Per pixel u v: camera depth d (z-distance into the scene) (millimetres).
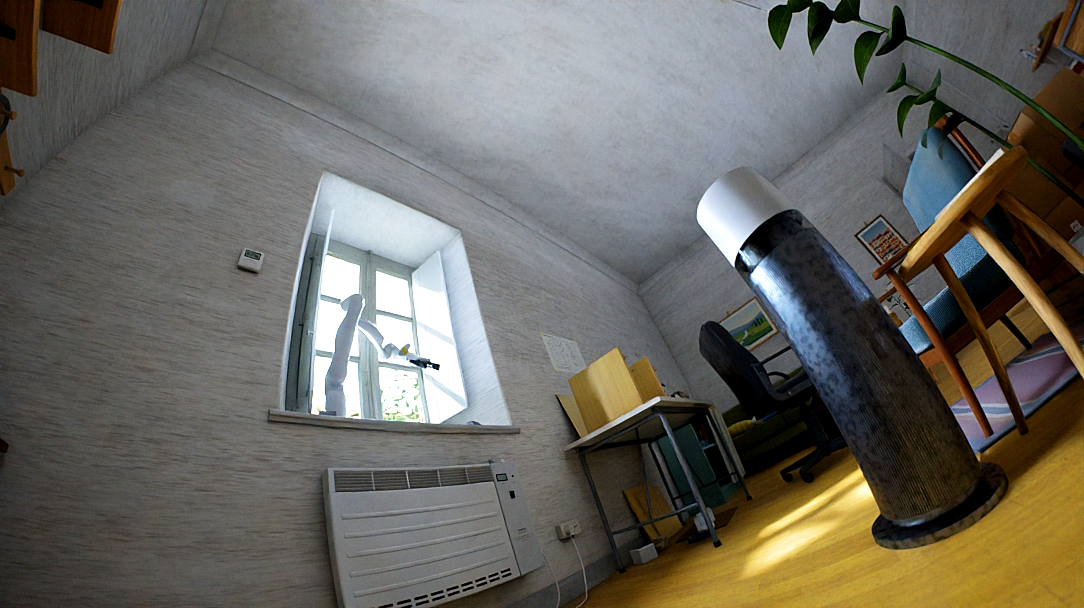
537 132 2585
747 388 1733
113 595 290
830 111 2987
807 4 685
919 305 631
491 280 2231
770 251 691
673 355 4498
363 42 1610
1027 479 235
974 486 327
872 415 488
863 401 504
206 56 1201
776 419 2752
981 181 293
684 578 928
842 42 2197
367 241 2095
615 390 1708
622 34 2022
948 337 576
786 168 3697
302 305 1565
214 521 562
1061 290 462
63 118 439
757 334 3754
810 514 897
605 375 1769
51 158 453
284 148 1449
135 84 771
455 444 1293
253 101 1420
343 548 697
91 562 288
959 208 336
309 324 1531
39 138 367
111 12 313
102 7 287
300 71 1589
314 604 618
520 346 2029
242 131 1265
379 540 778
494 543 1019
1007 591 132
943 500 342
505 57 1997
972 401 485
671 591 855
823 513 830
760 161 3490
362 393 1557
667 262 4734
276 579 592
